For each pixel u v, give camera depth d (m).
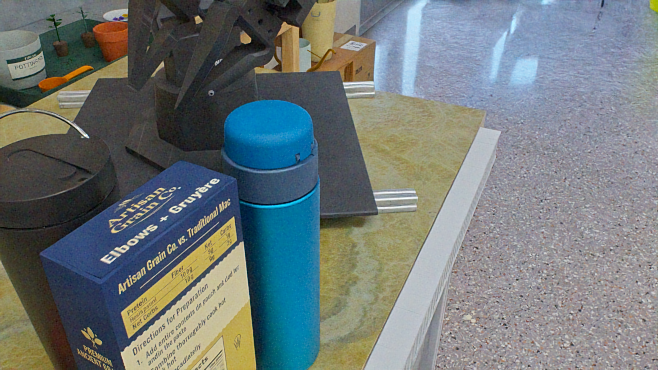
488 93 3.063
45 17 1.575
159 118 0.706
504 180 2.372
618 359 1.622
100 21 1.422
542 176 2.399
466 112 0.868
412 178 0.718
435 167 0.740
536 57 3.488
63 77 1.167
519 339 1.680
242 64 0.395
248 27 0.383
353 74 2.452
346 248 0.607
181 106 0.392
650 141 2.648
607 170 2.440
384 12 4.179
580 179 2.382
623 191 2.312
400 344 0.505
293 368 0.463
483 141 0.802
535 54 3.528
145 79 0.433
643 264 1.952
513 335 1.692
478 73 3.282
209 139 0.693
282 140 0.351
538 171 2.431
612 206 2.227
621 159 2.515
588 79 3.222
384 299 0.546
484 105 2.944
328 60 2.327
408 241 0.617
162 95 0.682
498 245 2.030
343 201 0.632
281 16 0.389
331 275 0.573
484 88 3.115
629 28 3.933
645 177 2.397
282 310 0.423
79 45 1.399
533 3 4.392
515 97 3.025
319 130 0.764
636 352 1.643
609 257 1.981
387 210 0.655
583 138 2.667
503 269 1.927
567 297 1.822
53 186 0.339
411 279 0.573
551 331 1.706
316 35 2.242
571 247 2.023
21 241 0.343
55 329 0.393
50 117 0.847
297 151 0.360
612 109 2.915
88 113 0.801
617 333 1.701
